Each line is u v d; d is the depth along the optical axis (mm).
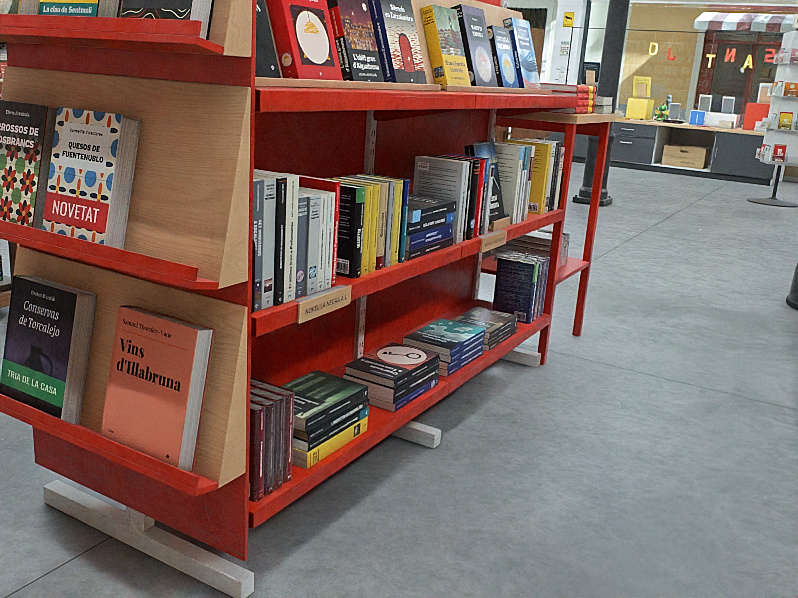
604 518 1879
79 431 1433
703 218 6431
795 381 2874
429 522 1813
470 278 2868
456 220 2017
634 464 2158
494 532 1791
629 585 1632
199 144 1265
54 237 1351
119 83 1354
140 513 1611
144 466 1353
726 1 9731
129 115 1342
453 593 1570
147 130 1322
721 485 2074
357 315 2211
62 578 1531
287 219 1386
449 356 2139
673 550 1766
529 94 2358
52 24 1251
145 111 1324
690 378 2832
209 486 1326
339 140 1972
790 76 7202
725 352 3143
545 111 2683
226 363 1337
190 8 1124
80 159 1339
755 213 6906
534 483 2021
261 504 1472
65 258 1544
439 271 2629
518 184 2326
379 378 1910
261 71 1391
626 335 3272
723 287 4192
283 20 1465
